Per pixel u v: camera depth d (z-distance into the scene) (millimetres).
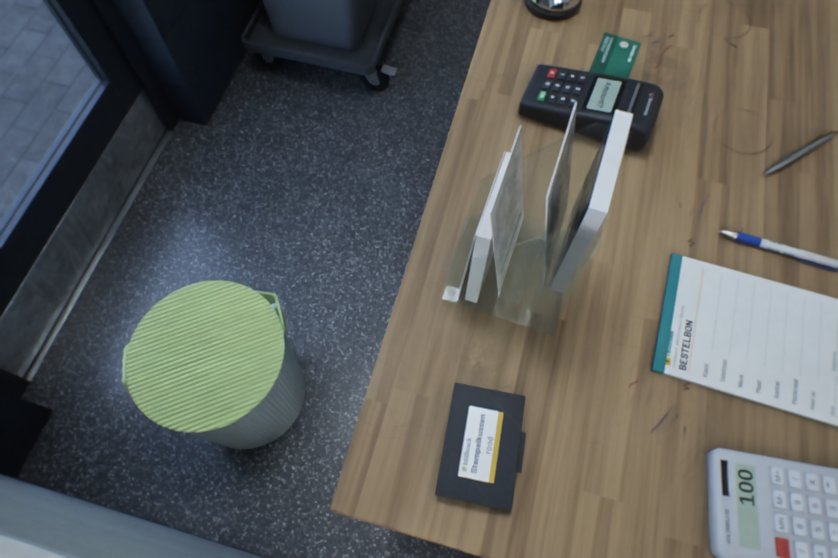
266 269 1737
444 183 731
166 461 1505
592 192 442
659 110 779
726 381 617
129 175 1812
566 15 842
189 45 1760
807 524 549
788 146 753
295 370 1426
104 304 1691
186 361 1243
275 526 1438
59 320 1664
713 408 611
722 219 707
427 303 662
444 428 603
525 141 758
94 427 1542
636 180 732
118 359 1621
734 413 608
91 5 1500
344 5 1748
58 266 1609
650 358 634
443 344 642
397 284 1715
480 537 559
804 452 591
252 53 2105
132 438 1530
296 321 1667
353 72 1891
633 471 584
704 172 737
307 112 1989
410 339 644
